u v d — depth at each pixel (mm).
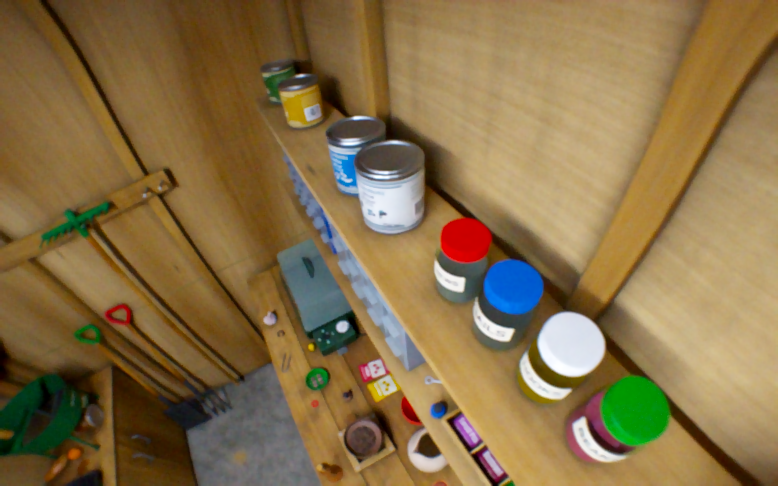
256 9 916
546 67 334
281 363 1255
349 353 1270
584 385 347
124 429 1263
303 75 831
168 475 1393
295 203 1246
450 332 414
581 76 301
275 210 1468
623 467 277
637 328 364
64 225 882
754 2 140
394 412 1099
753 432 252
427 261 500
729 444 278
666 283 306
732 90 164
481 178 539
